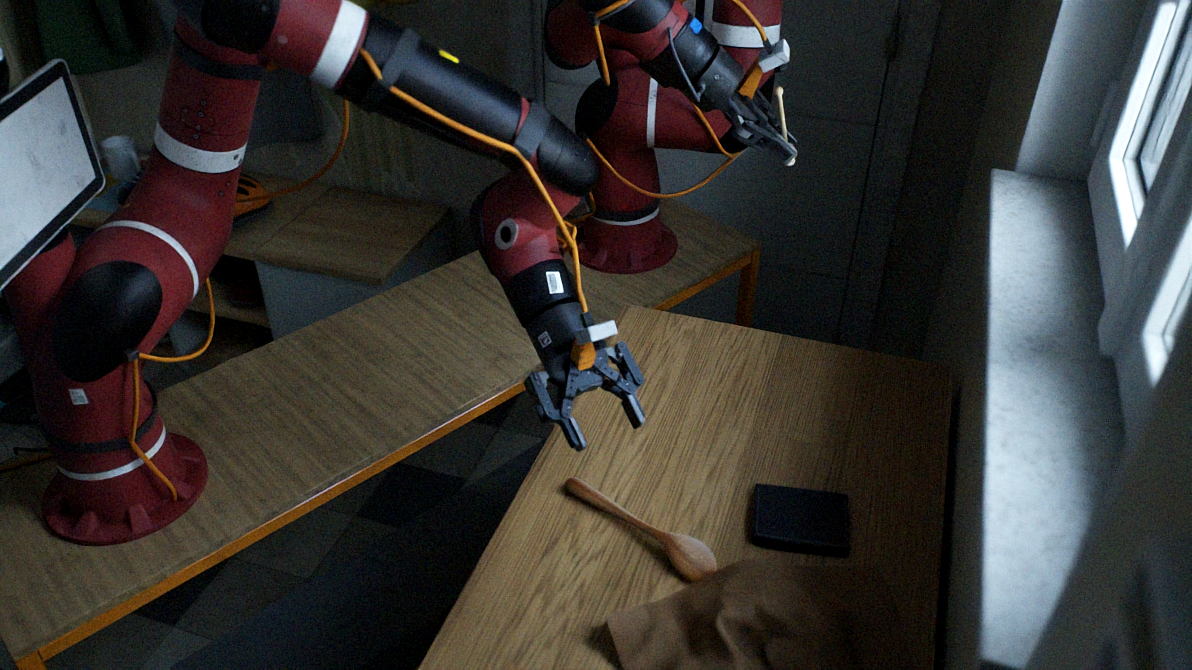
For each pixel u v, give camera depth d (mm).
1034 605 704
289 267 2340
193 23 917
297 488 1319
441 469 2413
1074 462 825
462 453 2460
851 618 1035
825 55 2015
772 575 1043
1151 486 477
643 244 1768
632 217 1726
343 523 2268
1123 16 1128
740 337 1448
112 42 2476
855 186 2156
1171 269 806
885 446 1255
